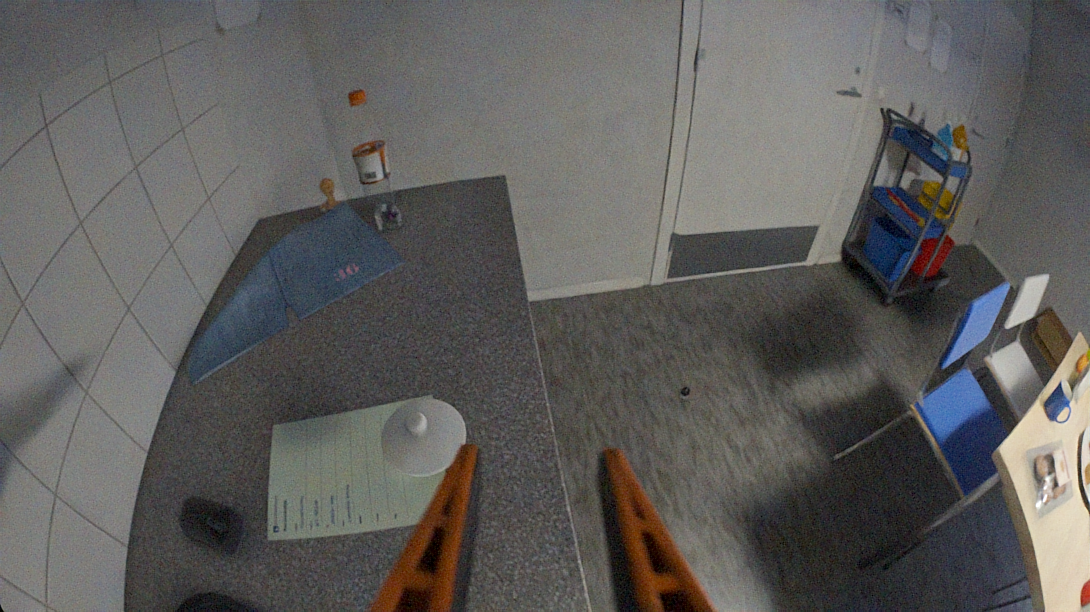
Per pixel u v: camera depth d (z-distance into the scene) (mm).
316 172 1130
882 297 1749
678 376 1555
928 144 1338
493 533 338
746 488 1193
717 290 1907
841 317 1740
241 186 700
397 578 55
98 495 228
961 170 1159
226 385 451
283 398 442
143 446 348
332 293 580
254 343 506
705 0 1077
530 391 455
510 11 1065
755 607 889
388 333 523
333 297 574
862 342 1613
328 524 332
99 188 295
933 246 1567
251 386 453
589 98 1308
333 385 460
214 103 568
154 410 391
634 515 73
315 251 665
